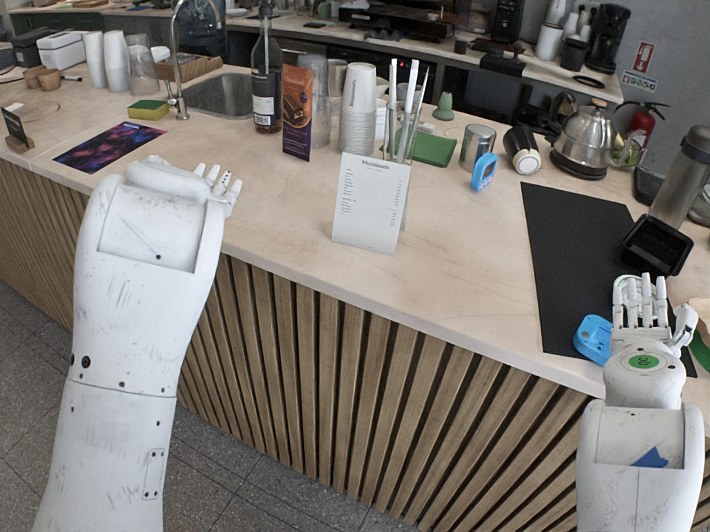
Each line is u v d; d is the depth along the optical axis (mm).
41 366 1577
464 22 2273
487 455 791
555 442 692
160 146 953
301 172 882
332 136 1018
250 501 1278
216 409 1282
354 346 766
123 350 259
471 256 707
